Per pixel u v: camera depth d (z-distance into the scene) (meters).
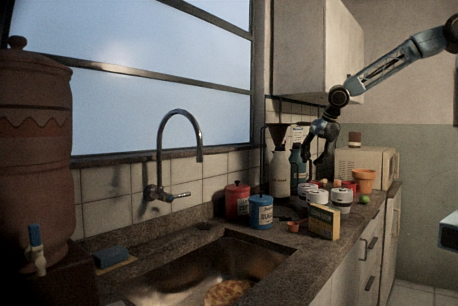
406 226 2.018
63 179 0.453
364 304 1.385
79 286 0.451
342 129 2.296
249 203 0.983
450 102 1.843
